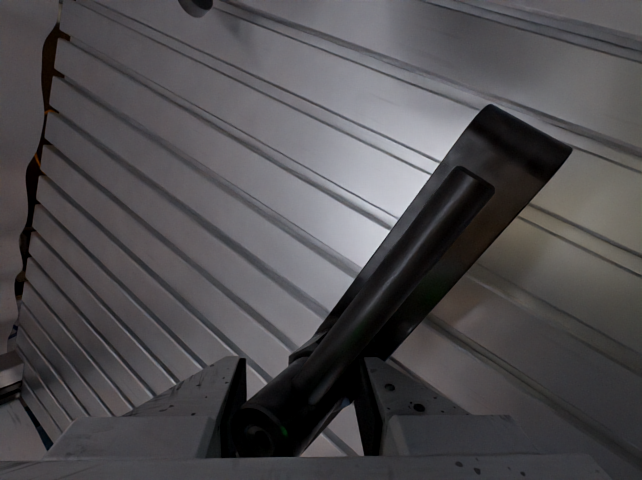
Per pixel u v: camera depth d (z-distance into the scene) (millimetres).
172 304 340
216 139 286
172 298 339
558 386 187
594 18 163
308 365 78
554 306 184
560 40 170
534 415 195
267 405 73
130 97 334
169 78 305
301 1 235
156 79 313
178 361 345
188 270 322
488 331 201
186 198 312
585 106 168
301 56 239
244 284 290
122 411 408
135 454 58
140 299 364
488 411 207
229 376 87
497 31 182
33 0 355
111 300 392
